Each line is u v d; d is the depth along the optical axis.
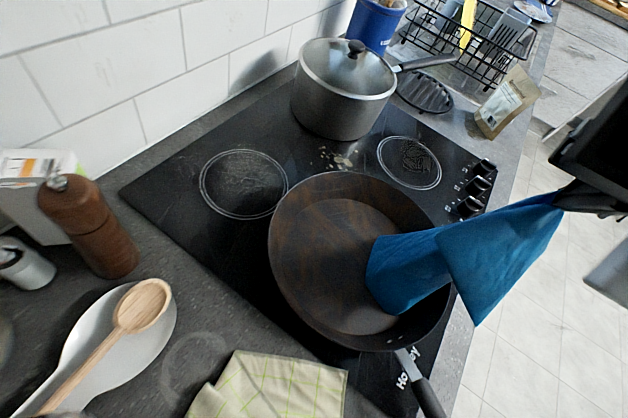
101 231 0.297
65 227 0.267
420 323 0.401
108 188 0.444
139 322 0.341
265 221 0.469
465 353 0.432
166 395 0.326
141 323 0.340
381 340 0.383
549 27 1.417
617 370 1.511
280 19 0.601
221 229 0.444
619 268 0.133
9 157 0.311
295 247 0.451
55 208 0.248
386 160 0.614
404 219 0.510
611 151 0.170
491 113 0.739
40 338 0.328
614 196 0.183
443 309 0.402
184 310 0.377
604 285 0.134
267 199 0.493
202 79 0.518
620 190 0.164
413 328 0.397
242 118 0.584
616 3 2.119
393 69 0.629
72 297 0.356
